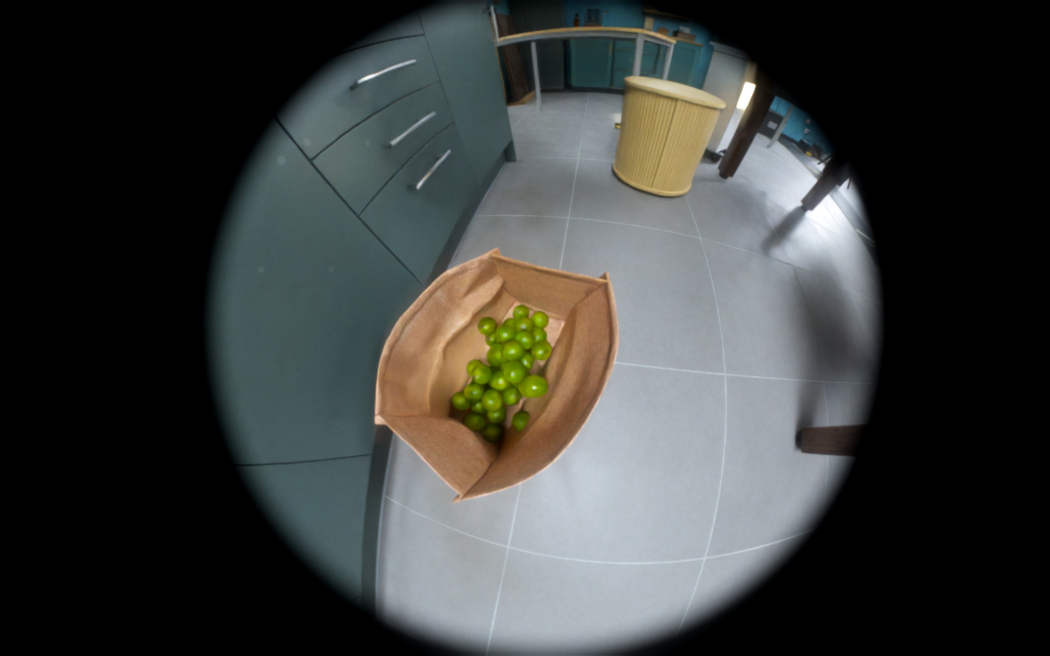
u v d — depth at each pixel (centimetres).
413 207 46.6
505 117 81.2
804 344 52.9
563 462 50.7
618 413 54.4
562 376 44.9
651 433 51.2
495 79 61.0
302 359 24.7
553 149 113.4
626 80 51.8
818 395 44.5
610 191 90.7
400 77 26.0
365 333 39.2
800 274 64.9
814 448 32.4
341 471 30.4
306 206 21.0
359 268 35.3
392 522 44.2
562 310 56.8
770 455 41.6
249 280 14.8
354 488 32.8
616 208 85.3
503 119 79.9
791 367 50.9
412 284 52.9
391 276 44.8
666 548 36.9
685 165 69.0
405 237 46.7
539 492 47.9
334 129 19.9
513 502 47.1
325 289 28.4
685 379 55.7
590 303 41.3
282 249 19.1
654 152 68.8
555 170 101.5
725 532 35.1
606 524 42.5
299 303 23.6
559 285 40.9
